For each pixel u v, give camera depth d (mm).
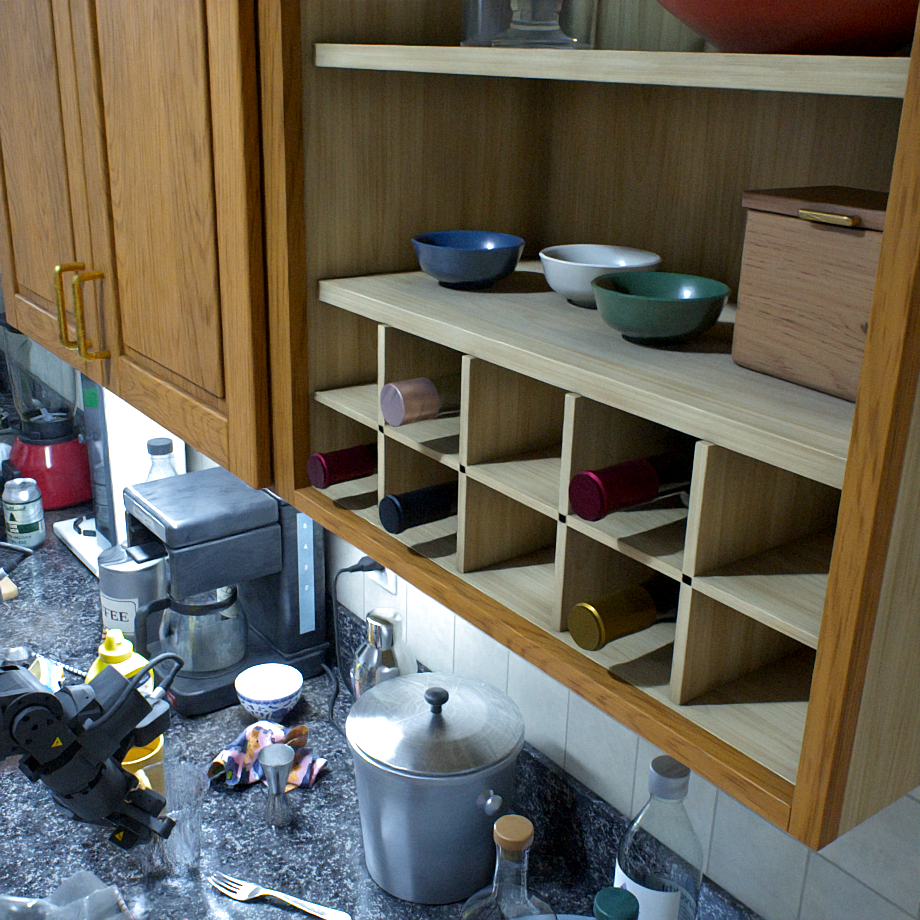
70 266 1321
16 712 965
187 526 1432
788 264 697
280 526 1534
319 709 1563
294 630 1595
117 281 1273
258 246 988
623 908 848
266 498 1509
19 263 1555
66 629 1757
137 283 1210
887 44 655
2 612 1803
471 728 1185
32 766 1021
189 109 1023
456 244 1017
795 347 704
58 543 2056
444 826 1161
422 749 1152
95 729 1017
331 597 1669
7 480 2176
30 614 1799
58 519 2158
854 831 960
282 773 1306
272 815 1328
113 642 1365
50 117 1334
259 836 1309
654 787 950
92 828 1315
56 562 1981
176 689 1527
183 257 1098
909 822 912
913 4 614
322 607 1614
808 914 1021
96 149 1227
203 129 1008
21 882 1228
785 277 701
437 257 941
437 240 1009
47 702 980
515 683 1327
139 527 1550
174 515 1447
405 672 1364
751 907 1079
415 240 969
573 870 1269
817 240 675
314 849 1290
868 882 958
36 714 967
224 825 1326
